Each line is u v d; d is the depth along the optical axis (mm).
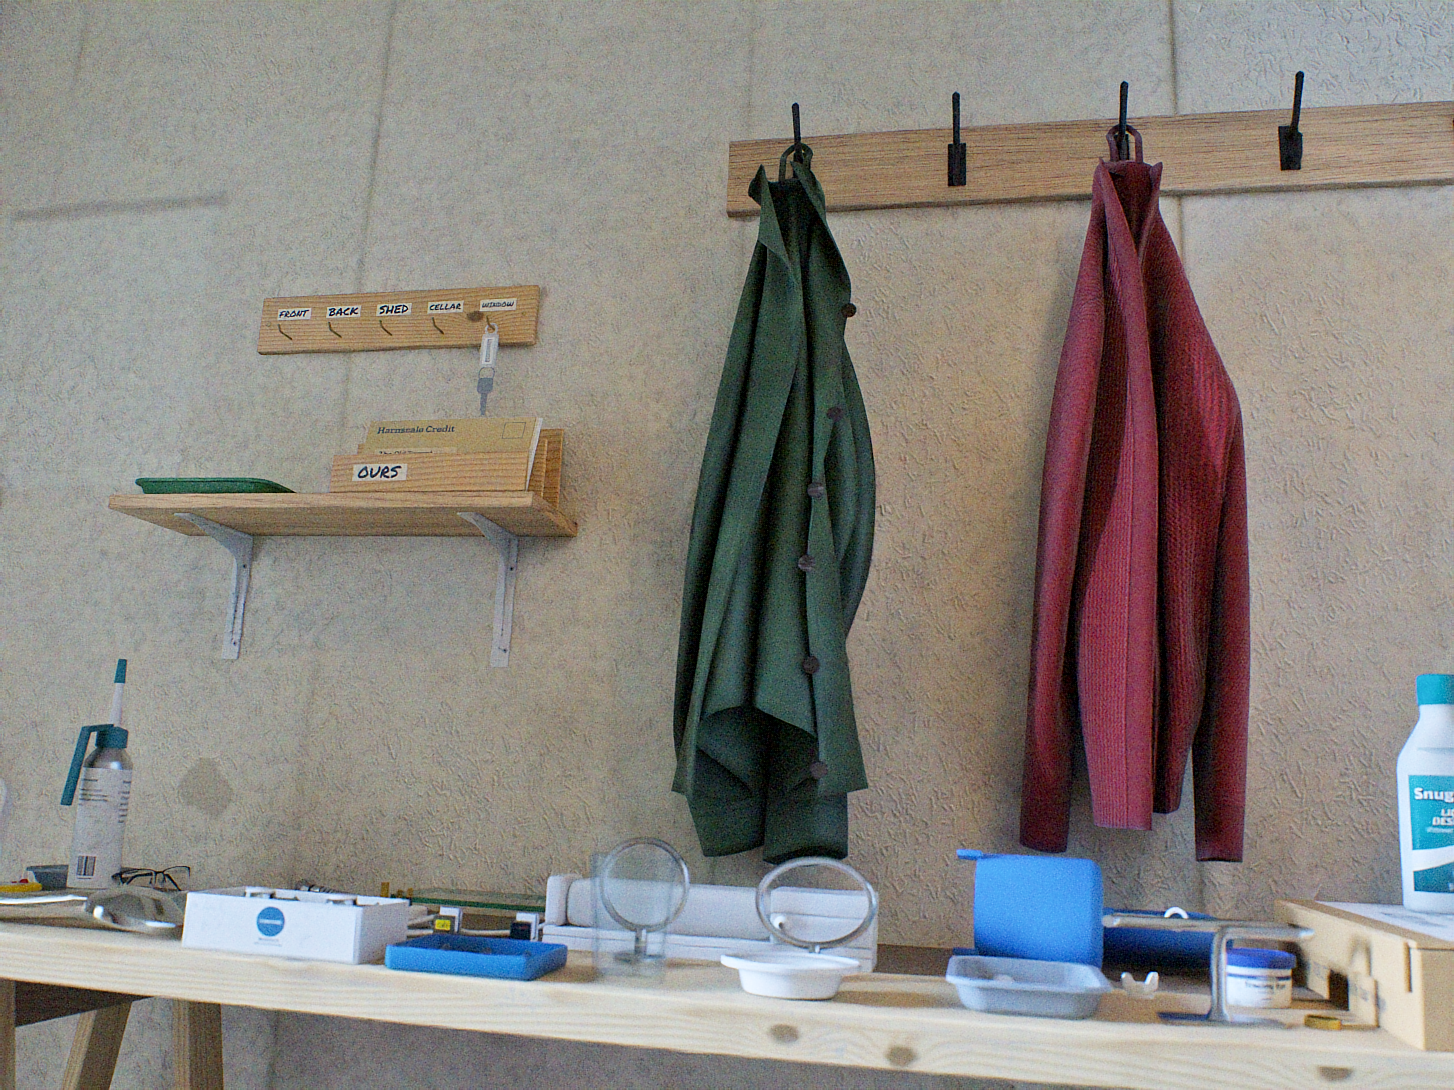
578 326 1575
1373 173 1386
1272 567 1338
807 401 1347
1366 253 1387
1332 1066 808
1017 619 1384
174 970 994
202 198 1745
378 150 1698
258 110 1757
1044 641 1261
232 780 1544
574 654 1484
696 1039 898
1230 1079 819
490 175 1651
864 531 1417
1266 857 1279
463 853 1461
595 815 1437
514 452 1408
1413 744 1114
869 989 991
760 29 1612
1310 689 1304
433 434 1491
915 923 1338
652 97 1624
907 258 1502
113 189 1783
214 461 1647
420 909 1216
